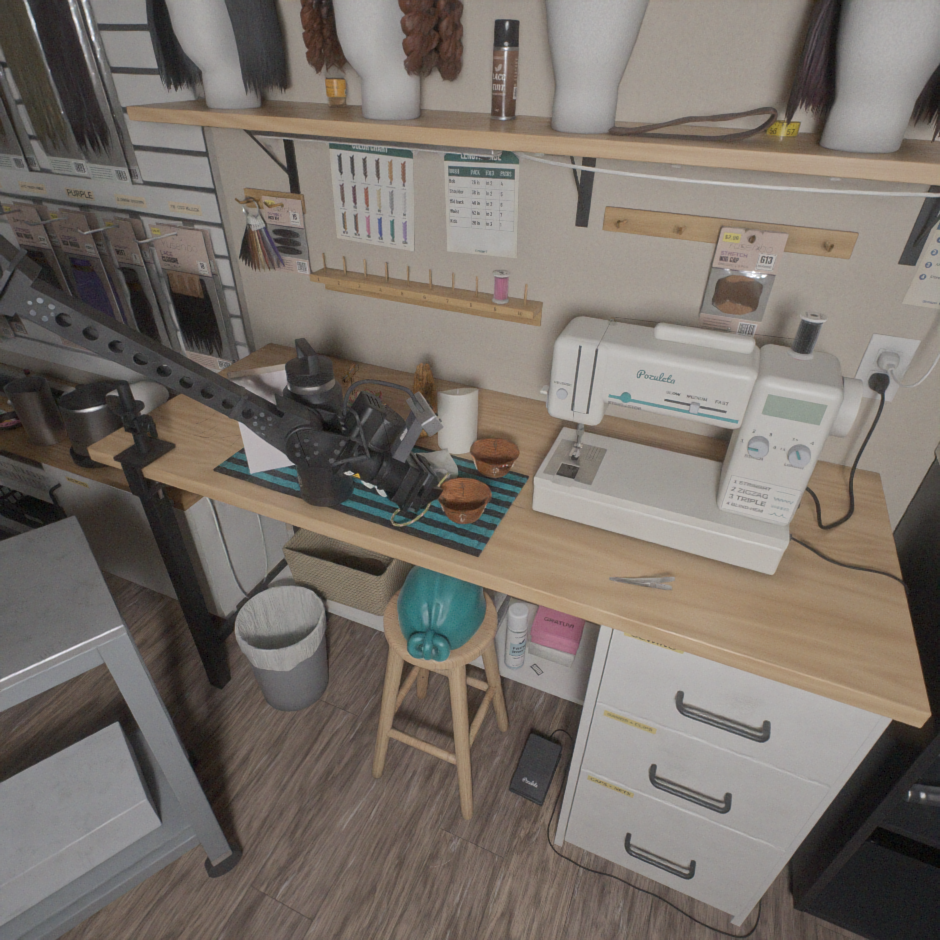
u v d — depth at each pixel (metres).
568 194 1.092
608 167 1.043
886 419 1.082
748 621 0.837
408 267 1.258
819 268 0.999
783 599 0.871
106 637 0.832
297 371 0.895
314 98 1.182
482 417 1.276
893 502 1.156
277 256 1.368
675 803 1.058
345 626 1.833
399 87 0.933
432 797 1.424
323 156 1.239
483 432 1.228
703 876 1.146
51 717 1.574
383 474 0.886
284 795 1.422
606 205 1.077
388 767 1.481
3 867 1.005
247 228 1.340
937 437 1.065
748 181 0.974
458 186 1.161
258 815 1.385
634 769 1.053
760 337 1.093
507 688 1.667
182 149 1.352
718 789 0.991
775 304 1.054
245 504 1.052
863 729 0.805
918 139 0.862
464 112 1.071
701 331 0.842
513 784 1.428
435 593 1.120
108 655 0.847
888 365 0.993
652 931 1.217
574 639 1.459
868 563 0.935
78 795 1.101
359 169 1.222
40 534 0.987
